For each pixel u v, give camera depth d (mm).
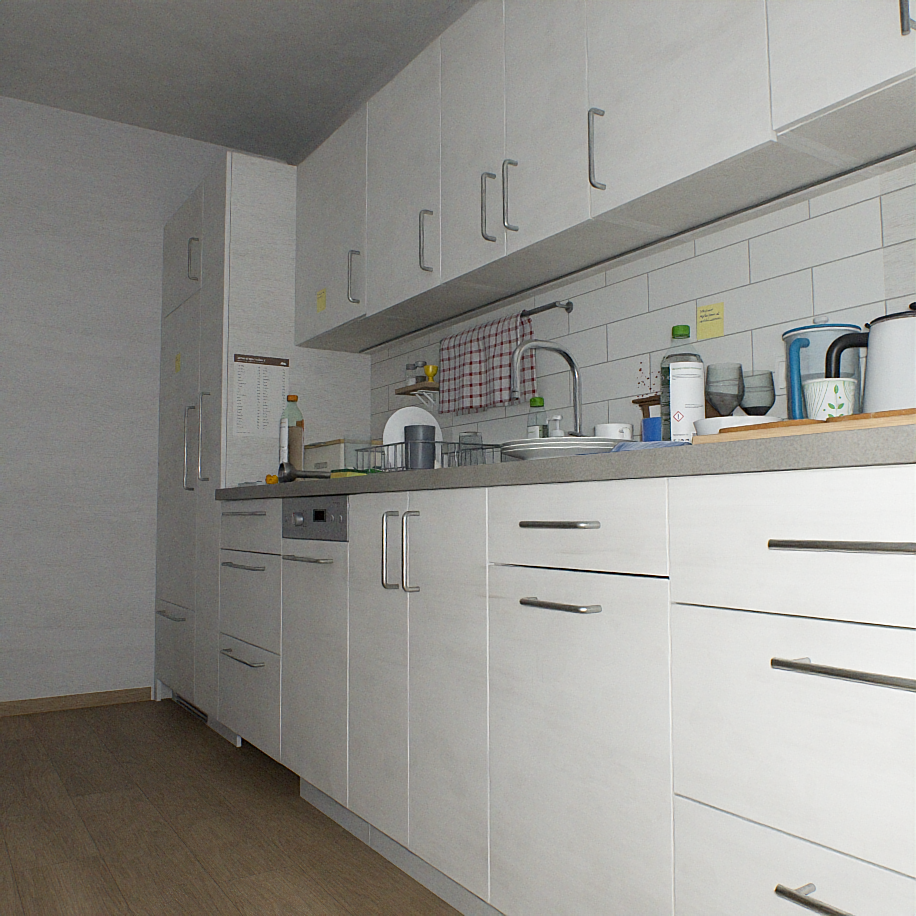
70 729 3163
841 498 962
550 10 1891
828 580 972
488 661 1548
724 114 1462
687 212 1752
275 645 2452
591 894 1288
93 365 3636
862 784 926
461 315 2623
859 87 1247
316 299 2971
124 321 3719
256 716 2568
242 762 2747
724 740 1088
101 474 3627
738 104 1437
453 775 1628
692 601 1143
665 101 1583
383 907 1722
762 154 1466
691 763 1133
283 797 2404
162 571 3614
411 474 1768
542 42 1912
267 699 2493
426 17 2977
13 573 3416
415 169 2396
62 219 3601
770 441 1023
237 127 3822
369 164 2651
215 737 3058
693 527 1146
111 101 3563
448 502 1678
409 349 3048
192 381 3311
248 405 3023
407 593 1805
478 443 2216
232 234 3031
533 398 2297
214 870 1902
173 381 3566
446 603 1671
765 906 1025
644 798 1203
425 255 2330
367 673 1950
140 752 2859
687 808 1136
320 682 2173
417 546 1776
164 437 3664
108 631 3602
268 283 3095
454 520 1657
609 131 1712
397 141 2496
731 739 1079
